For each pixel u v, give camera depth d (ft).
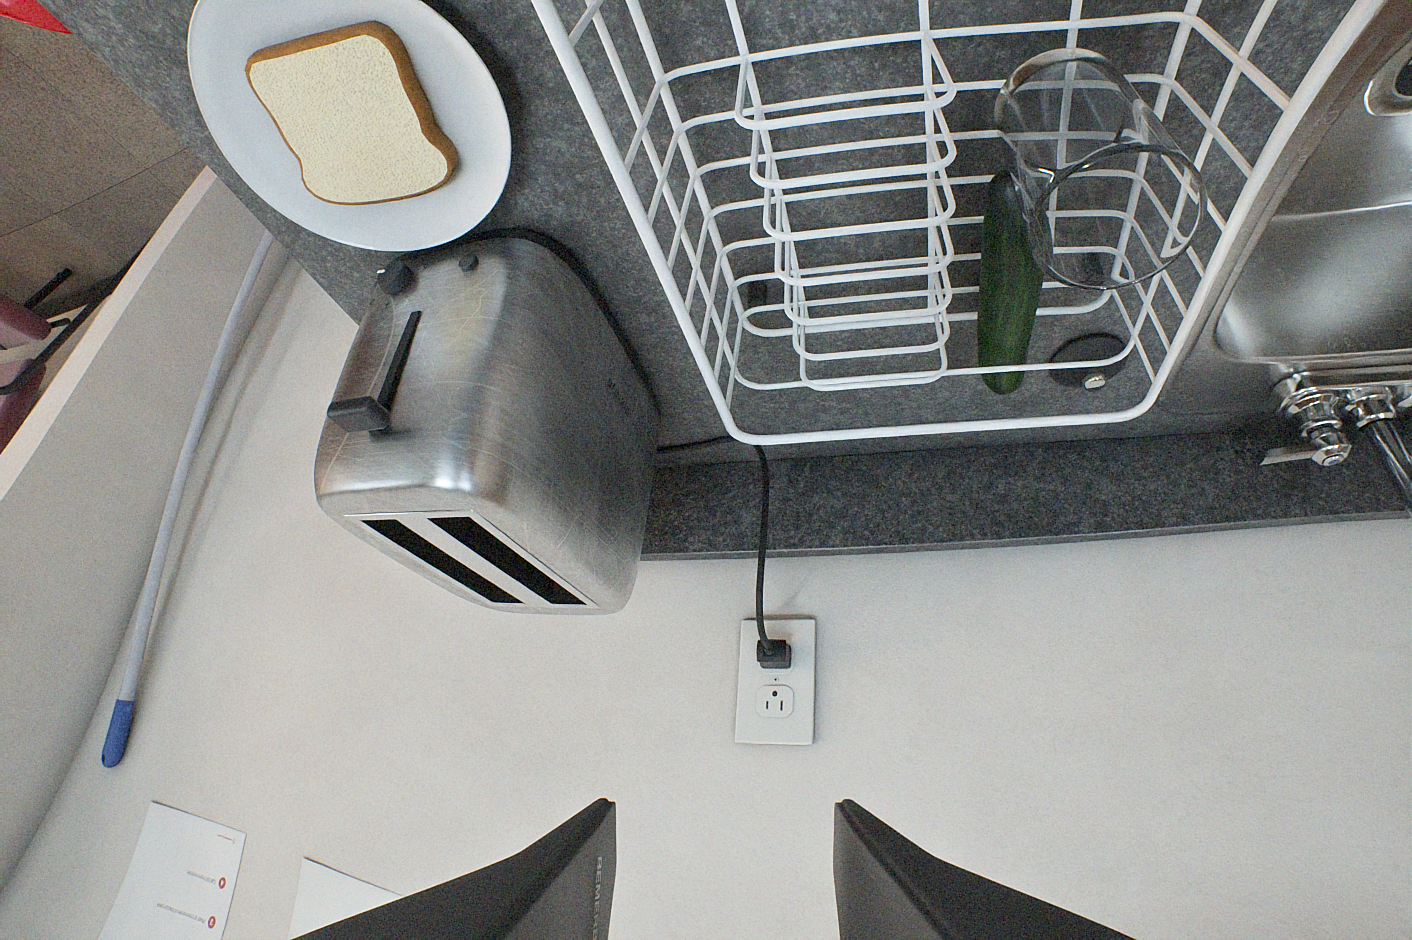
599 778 1.882
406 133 1.052
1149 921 1.288
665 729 1.907
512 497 1.153
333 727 2.202
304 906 1.870
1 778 2.257
